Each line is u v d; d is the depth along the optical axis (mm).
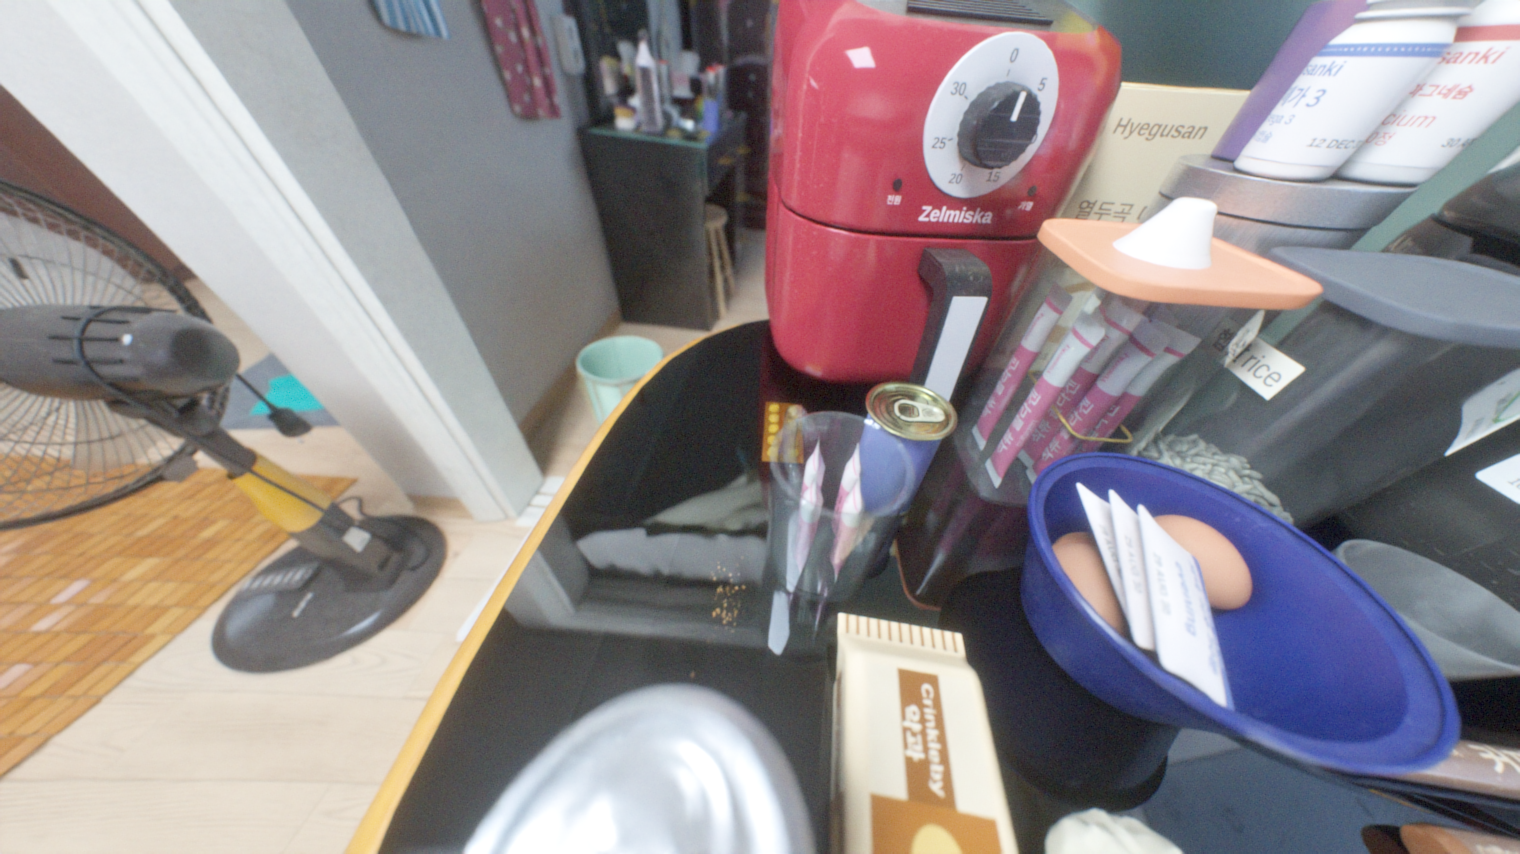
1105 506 241
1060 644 237
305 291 660
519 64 1058
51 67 520
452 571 983
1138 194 369
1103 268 222
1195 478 267
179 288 703
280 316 721
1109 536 226
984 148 254
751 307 2074
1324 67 242
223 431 659
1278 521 246
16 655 831
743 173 2170
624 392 1037
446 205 941
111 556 965
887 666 200
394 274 703
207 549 983
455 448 906
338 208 619
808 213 317
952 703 192
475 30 985
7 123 1415
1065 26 287
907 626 237
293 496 719
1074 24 292
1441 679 189
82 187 1533
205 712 783
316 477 1138
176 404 607
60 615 878
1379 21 230
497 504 1049
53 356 508
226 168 555
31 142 1450
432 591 948
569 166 1378
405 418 837
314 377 809
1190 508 269
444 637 883
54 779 722
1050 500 270
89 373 516
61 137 568
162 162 575
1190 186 297
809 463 248
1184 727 220
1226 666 247
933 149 272
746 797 84
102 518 1023
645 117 1388
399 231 705
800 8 295
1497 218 294
